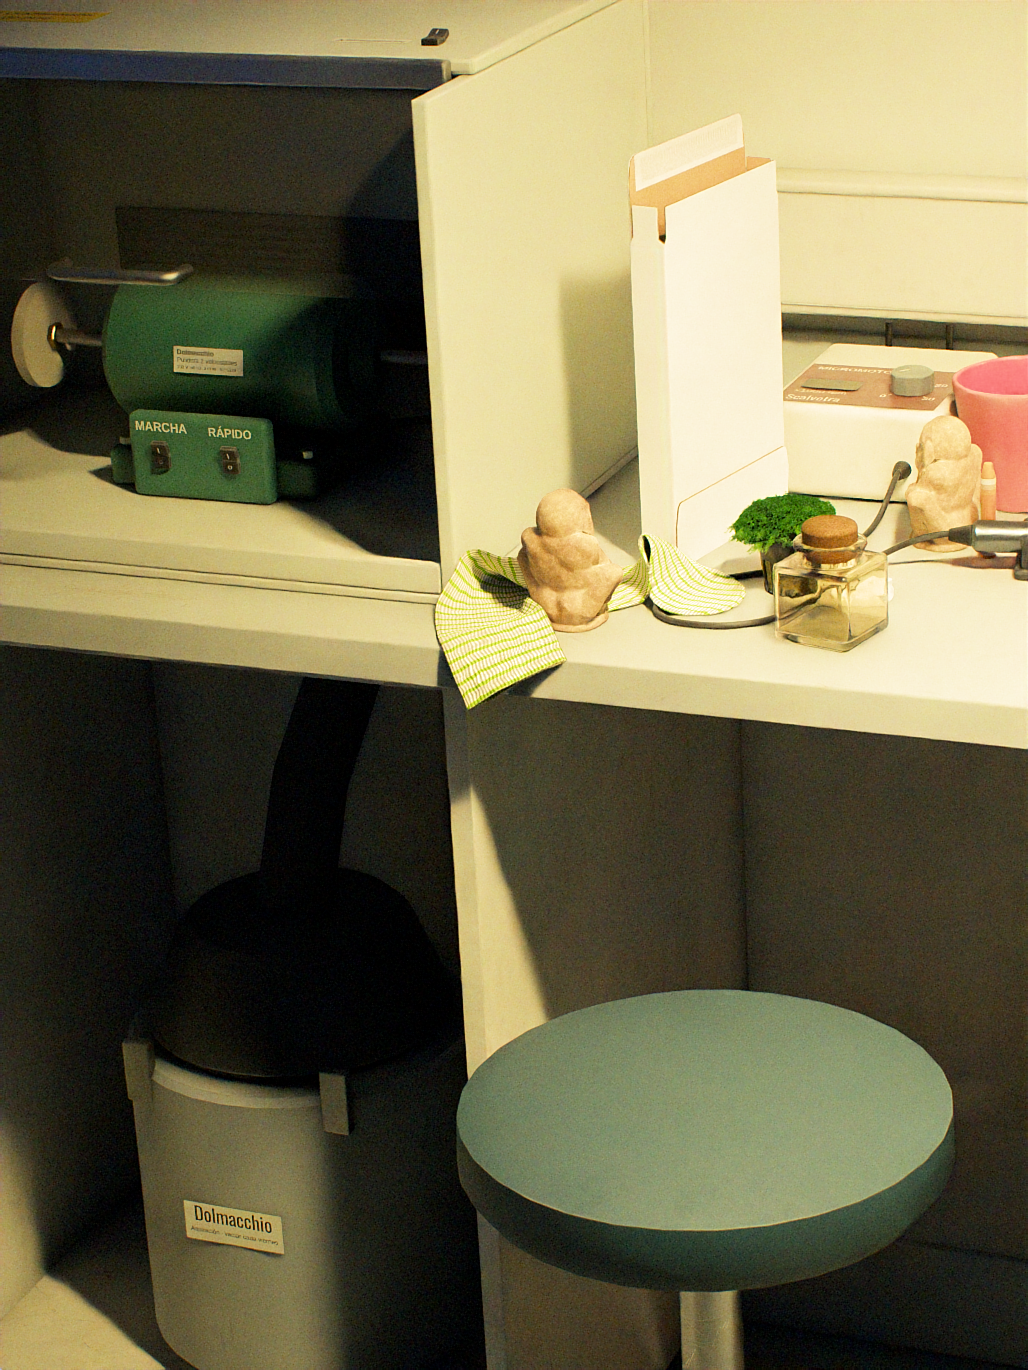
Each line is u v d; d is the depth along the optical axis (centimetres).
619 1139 221.6
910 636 228.1
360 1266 279.0
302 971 274.2
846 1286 309.7
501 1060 234.0
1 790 292.0
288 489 259.4
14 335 268.2
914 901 291.6
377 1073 276.2
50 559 250.1
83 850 306.4
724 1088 226.8
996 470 249.1
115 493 263.9
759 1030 234.8
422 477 263.5
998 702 216.3
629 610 235.7
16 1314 301.1
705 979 290.3
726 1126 222.3
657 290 235.6
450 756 237.8
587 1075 230.0
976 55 264.8
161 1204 283.5
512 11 247.1
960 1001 293.4
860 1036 233.5
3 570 250.7
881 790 289.0
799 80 271.2
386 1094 274.6
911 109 268.4
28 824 296.8
